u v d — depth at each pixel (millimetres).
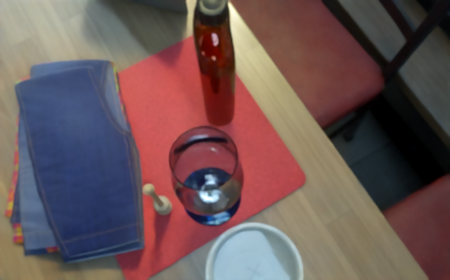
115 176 547
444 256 811
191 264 543
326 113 918
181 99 613
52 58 641
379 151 1370
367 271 538
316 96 925
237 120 602
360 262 542
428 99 932
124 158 551
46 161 559
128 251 538
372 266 540
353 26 1015
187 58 635
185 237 550
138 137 595
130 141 560
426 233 828
